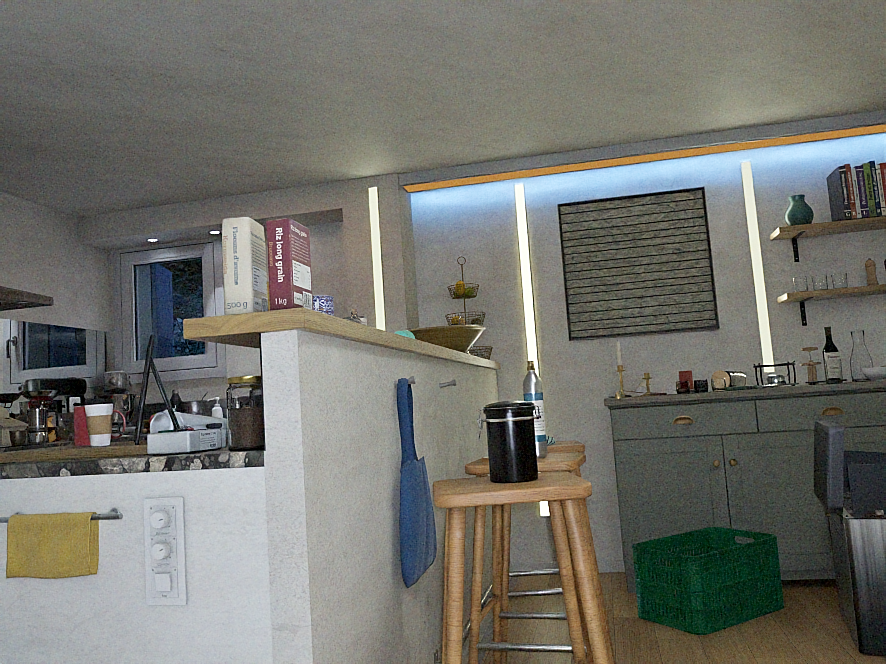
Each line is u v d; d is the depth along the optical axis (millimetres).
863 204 3557
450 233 4216
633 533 3438
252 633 1367
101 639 1432
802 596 3182
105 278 4645
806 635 2695
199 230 4342
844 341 3723
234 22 2362
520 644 2043
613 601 3317
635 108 3321
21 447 3075
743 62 2912
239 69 2687
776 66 2968
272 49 2556
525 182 4150
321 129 3321
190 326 1427
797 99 3336
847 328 3726
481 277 4154
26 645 1466
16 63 2521
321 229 4388
